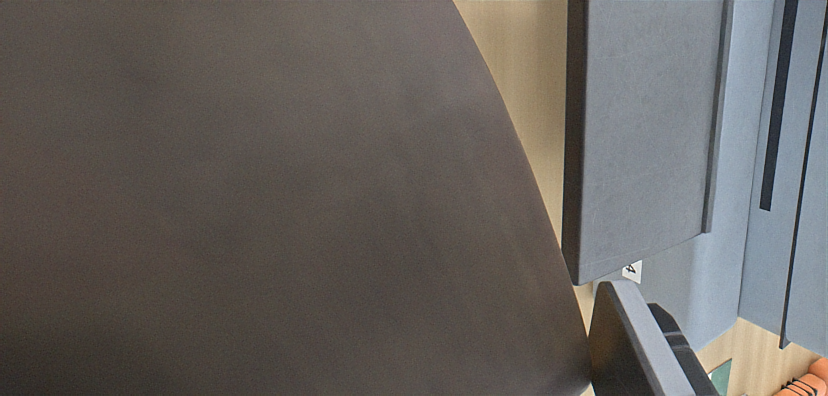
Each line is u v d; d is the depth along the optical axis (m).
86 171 0.057
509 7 0.214
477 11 0.204
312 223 0.066
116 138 0.057
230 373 0.065
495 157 0.079
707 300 0.244
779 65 0.242
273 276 0.065
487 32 0.209
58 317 0.058
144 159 0.058
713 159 0.219
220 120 0.060
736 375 0.448
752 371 0.471
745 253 0.268
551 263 0.092
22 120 0.055
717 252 0.243
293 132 0.064
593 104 0.164
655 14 0.178
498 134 0.079
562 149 0.250
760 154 0.255
